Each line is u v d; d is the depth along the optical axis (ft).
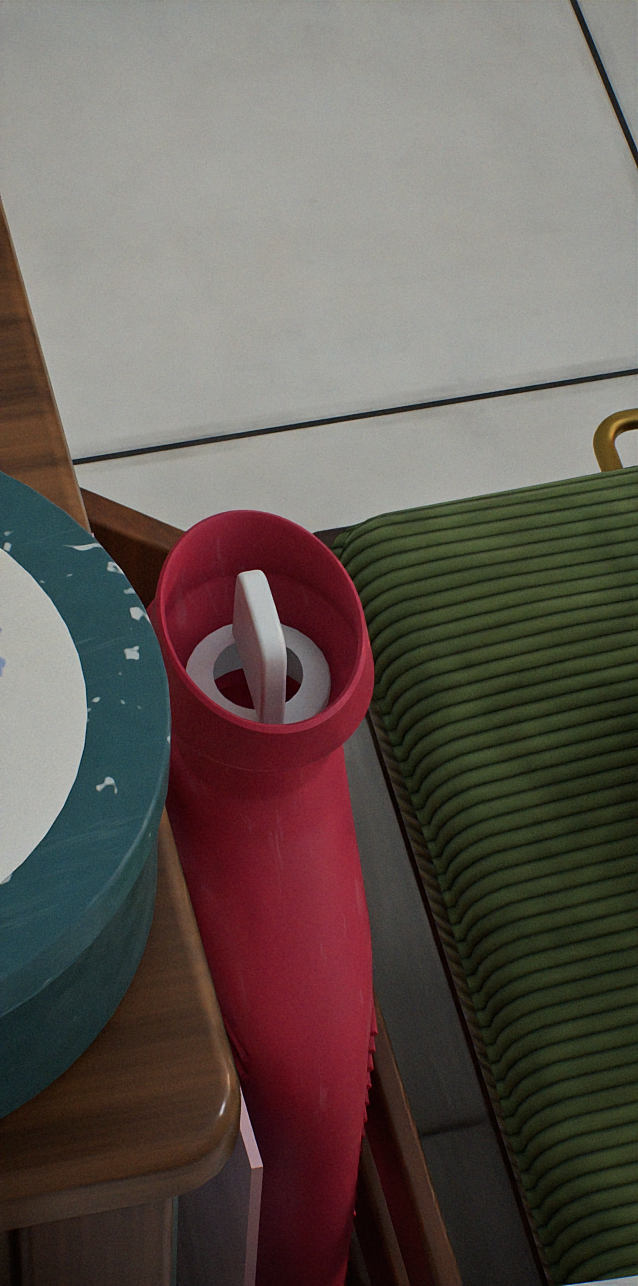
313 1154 3.346
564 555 4.085
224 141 5.663
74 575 2.478
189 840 3.316
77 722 2.408
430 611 4.042
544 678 3.980
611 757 3.918
